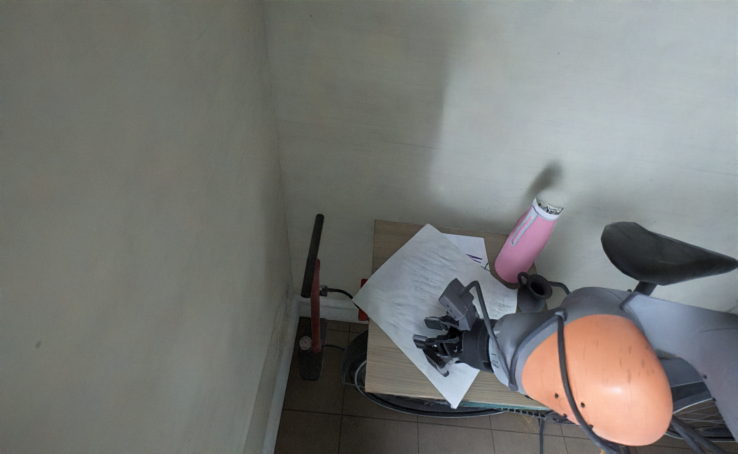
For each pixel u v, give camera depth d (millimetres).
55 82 241
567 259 1153
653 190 928
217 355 606
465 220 1047
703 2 621
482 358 515
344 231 1111
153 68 348
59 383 270
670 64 699
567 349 401
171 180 402
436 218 1047
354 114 815
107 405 329
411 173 930
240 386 765
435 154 883
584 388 376
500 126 817
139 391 380
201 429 566
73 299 276
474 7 645
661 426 351
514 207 999
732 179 890
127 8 303
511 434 1307
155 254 384
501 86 749
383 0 645
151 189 365
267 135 781
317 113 818
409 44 698
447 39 687
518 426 1327
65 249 263
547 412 1170
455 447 1257
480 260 822
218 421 644
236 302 680
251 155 683
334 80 759
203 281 517
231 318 660
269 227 883
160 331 411
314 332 1276
